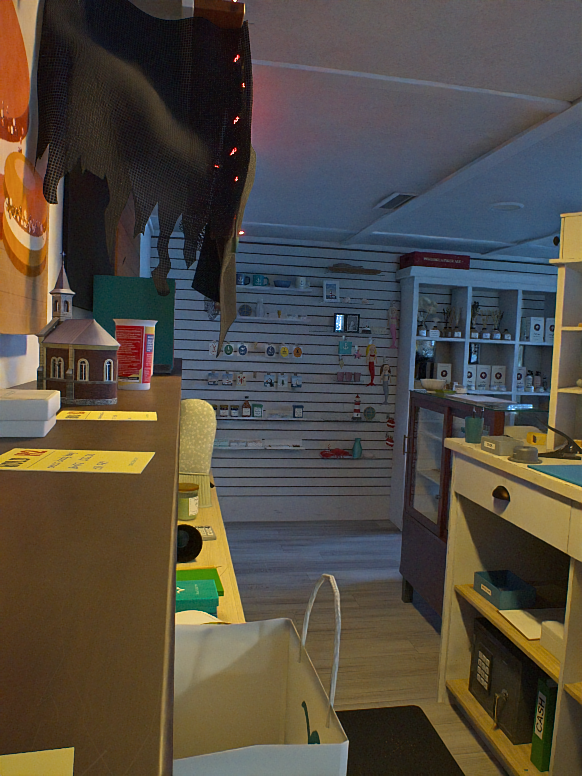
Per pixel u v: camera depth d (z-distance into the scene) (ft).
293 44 5.355
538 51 5.241
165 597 0.645
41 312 3.266
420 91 6.140
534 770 6.213
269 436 16.018
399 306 16.367
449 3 4.571
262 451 16.016
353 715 7.691
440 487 9.725
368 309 16.280
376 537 15.141
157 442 1.606
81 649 0.527
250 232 14.993
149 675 0.492
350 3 4.645
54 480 1.139
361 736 7.263
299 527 15.733
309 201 11.451
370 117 7.052
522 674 6.567
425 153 8.287
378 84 6.022
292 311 15.870
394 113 6.892
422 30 5.004
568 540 5.456
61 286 2.529
